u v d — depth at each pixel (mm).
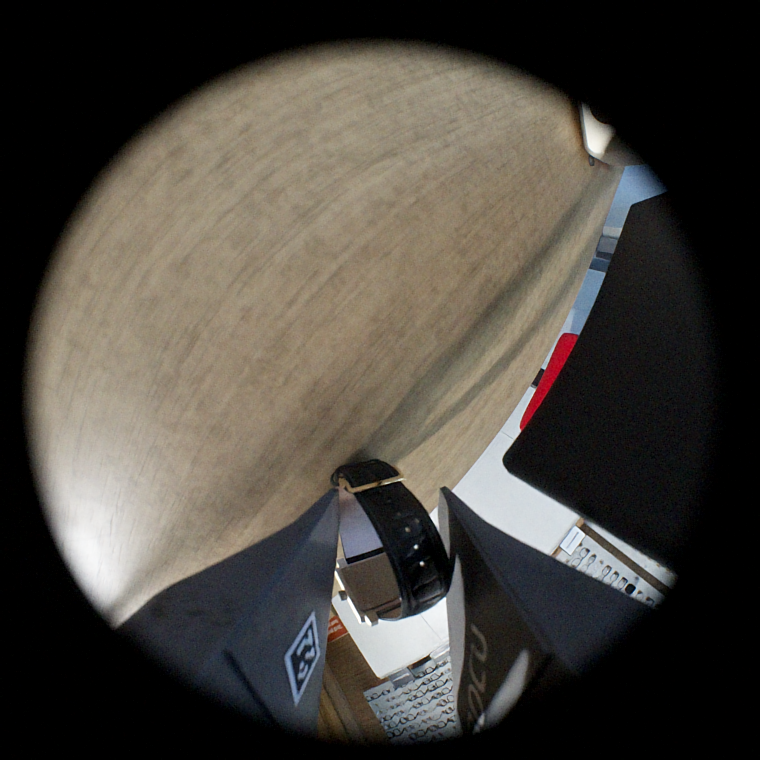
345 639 1403
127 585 61
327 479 101
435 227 77
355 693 1010
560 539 904
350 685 1076
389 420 105
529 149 77
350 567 93
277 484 89
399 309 85
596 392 53
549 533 951
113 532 52
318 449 92
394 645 1003
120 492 52
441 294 91
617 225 1379
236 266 53
